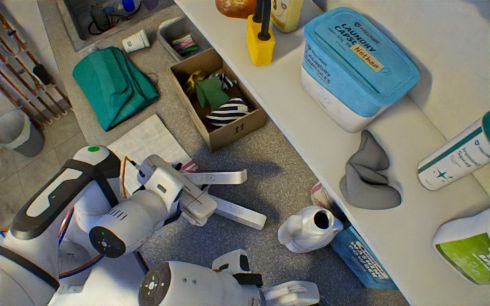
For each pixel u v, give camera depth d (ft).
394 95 1.194
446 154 1.218
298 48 1.768
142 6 4.690
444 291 1.225
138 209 1.737
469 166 1.112
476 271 1.107
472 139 1.041
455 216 1.376
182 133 3.152
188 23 3.530
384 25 1.547
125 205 1.729
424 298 1.216
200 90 2.946
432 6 1.211
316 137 1.536
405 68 1.262
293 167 3.032
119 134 3.132
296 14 1.674
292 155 3.083
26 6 4.172
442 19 1.202
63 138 6.342
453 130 1.481
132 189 2.873
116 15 4.569
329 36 1.316
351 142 1.530
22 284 1.051
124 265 2.841
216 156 3.060
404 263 1.286
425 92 1.539
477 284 1.178
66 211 1.390
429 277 1.256
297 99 1.623
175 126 3.182
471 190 1.433
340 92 1.366
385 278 2.046
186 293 1.159
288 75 1.685
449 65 1.305
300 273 2.624
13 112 5.566
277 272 2.628
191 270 1.255
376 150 1.410
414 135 1.558
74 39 3.672
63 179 1.485
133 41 3.419
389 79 1.232
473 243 1.025
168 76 3.436
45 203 1.318
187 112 3.251
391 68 1.257
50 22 3.835
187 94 3.151
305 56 1.456
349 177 1.336
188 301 1.153
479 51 1.113
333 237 2.271
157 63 3.511
